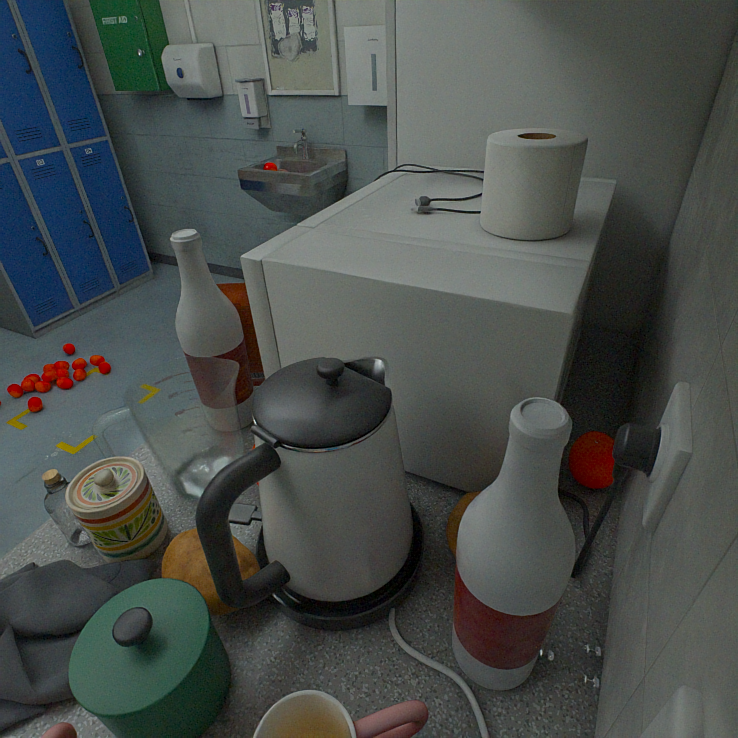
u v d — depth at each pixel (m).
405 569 0.487
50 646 0.444
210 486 0.348
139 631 0.351
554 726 0.388
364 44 2.061
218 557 0.365
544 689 0.411
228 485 0.347
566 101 0.724
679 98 0.662
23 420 2.174
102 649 0.362
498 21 0.709
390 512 0.428
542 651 0.436
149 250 3.645
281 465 0.379
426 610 0.471
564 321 0.403
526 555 0.305
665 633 0.273
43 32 2.442
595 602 0.471
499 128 0.786
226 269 3.363
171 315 2.949
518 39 0.710
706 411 0.307
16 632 0.444
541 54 0.707
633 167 0.730
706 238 0.455
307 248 0.540
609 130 0.719
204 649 0.364
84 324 2.901
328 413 0.378
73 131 2.690
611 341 0.852
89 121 2.755
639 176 0.733
